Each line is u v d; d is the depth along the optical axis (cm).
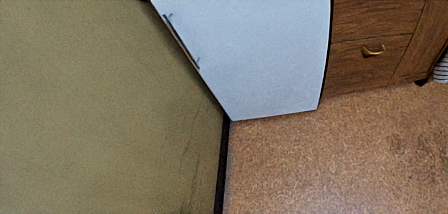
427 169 33.3
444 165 27.7
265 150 80.5
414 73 48.6
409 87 59.2
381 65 50.1
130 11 35.3
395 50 42.0
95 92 25.1
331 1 36.7
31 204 9.0
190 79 63.9
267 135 85.6
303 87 64.9
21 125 11.0
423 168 35.0
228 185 75.5
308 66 54.7
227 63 58.1
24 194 8.6
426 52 36.9
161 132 42.7
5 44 8.4
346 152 61.2
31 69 13.0
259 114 87.0
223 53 54.3
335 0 35.0
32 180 10.6
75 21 20.5
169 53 52.1
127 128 31.7
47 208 11.1
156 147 39.5
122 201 25.1
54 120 16.4
